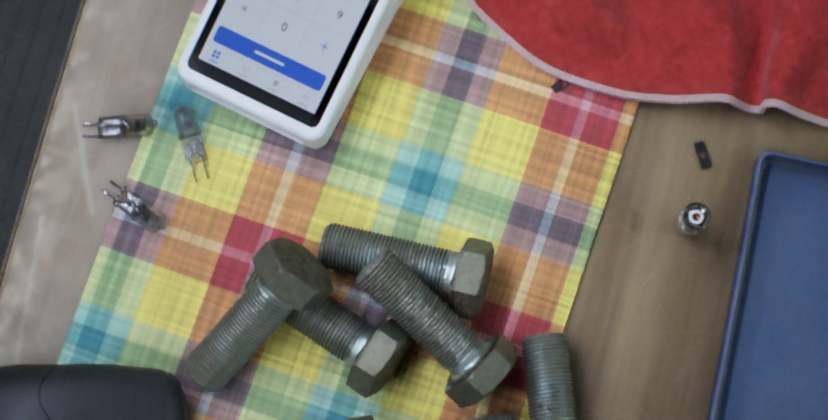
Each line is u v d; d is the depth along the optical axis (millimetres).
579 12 854
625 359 844
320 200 857
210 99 860
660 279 852
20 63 1818
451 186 859
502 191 858
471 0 872
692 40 865
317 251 853
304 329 825
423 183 859
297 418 837
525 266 851
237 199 858
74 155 864
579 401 840
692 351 845
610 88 862
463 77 869
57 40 1824
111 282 849
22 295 850
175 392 816
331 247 829
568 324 848
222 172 860
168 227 855
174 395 815
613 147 863
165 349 843
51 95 1812
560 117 866
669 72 866
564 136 864
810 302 847
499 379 805
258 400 839
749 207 845
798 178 859
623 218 858
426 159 861
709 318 848
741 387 839
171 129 864
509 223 855
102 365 815
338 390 840
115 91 870
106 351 843
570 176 860
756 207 856
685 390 841
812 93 860
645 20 873
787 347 842
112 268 851
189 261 852
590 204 857
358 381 814
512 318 846
